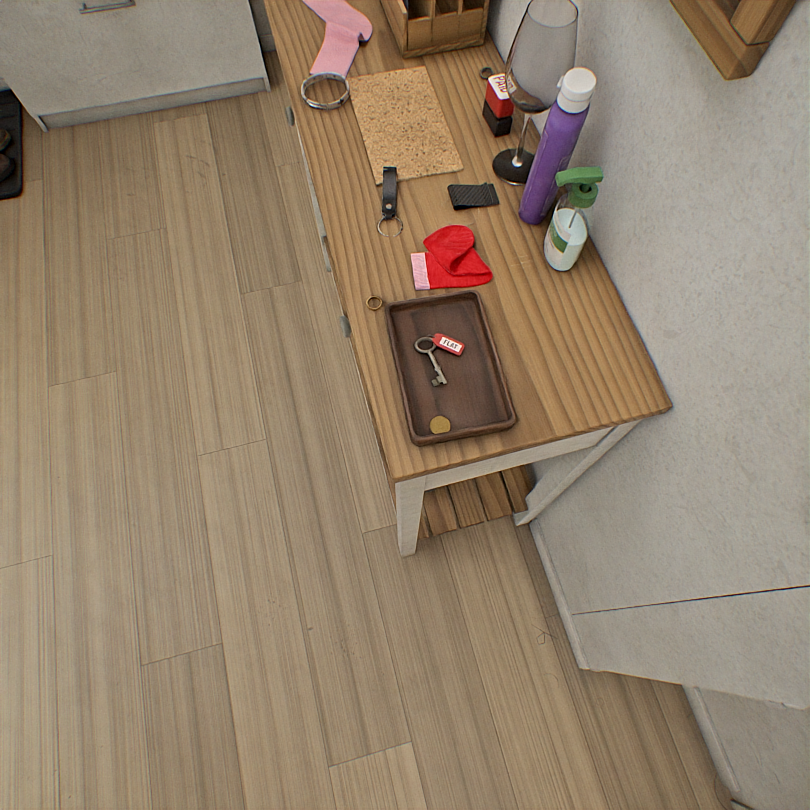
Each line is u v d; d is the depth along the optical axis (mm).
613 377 697
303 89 871
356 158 832
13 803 1205
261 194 1852
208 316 1672
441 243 757
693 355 629
